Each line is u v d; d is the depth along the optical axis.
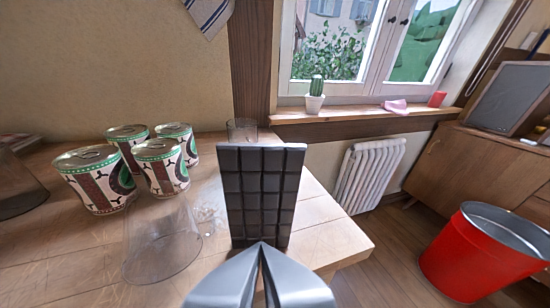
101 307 0.179
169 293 0.193
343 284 0.914
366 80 0.855
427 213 1.402
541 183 0.754
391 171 0.991
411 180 1.279
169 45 0.469
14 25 0.369
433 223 1.313
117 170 0.270
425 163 1.176
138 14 0.420
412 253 1.089
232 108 0.615
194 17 0.447
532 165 0.770
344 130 0.855
